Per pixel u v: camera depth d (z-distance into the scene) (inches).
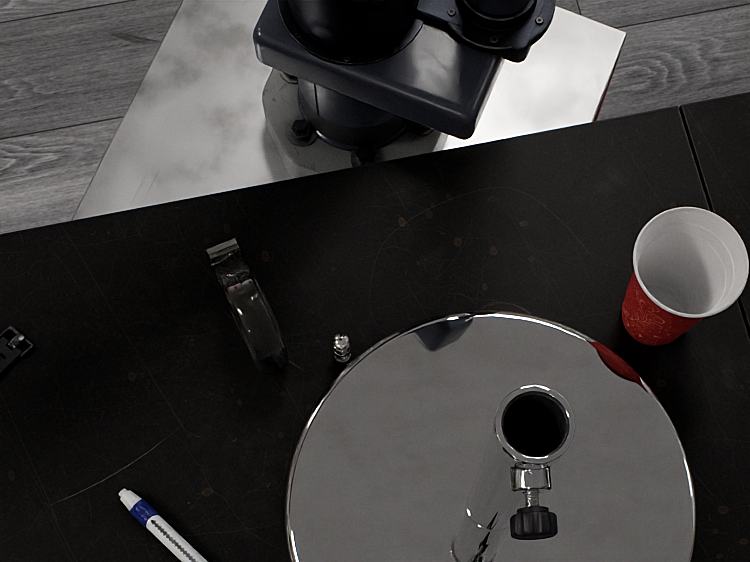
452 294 33.49
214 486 31.74
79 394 32.08
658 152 34.98
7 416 31.80
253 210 33.67
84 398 32.06
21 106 65.28
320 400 31.31
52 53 66.15
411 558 30.44
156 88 39.58
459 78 32.36
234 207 33.65
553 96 40.53
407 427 31.24
